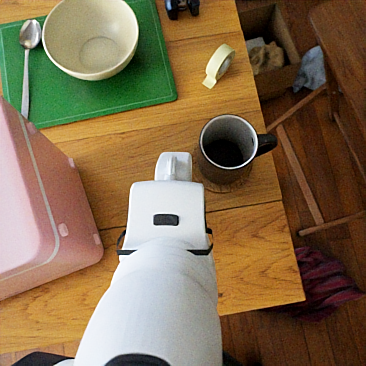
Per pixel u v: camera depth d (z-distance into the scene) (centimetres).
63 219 37.2
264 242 52.6
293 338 118.0
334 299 111.9
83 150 56.3
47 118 57.0
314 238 125.5
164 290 20.4
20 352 118.2
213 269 28.8
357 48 68.6
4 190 30.2
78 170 55.6
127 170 55.4
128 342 16.6
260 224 53.2
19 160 31.0
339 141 133.7
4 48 60.1
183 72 59.3
